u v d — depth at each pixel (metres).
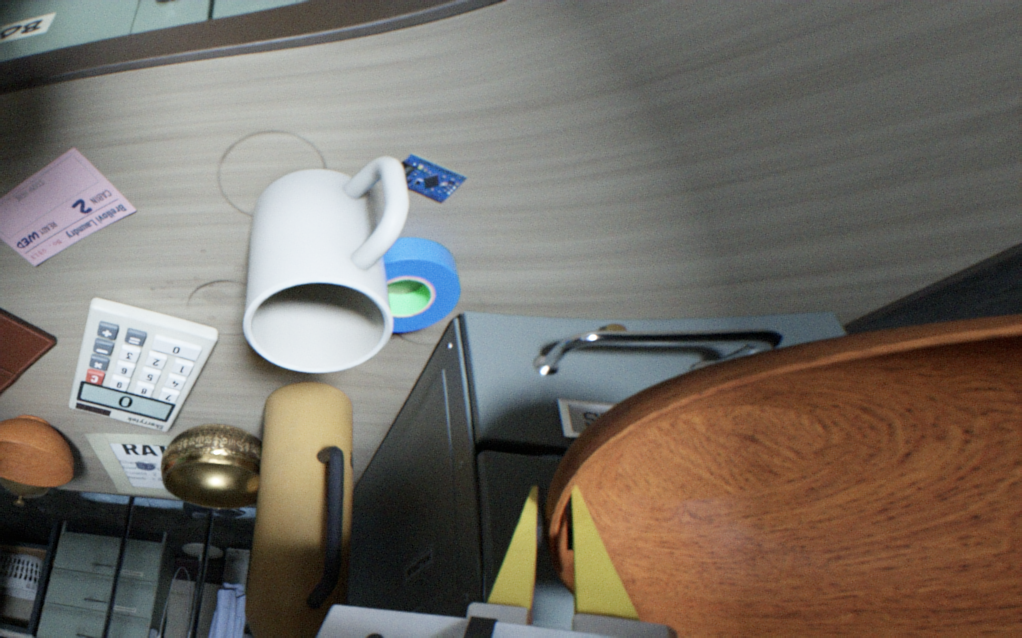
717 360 0.266
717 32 0.194
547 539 0.187
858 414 0.166
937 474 0.165
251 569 0.440
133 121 0.285
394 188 0.220
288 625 0.392
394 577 0.419
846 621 0.172
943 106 0.208
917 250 0.251
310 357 0.311
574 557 0.163
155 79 0.258
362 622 0.170
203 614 3.999
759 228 0.248
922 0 0.187
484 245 0.287
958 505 0.165
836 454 0.173
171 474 0.612
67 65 0.269
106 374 0.502
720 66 0.201
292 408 0.457
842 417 0.168
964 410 0.157
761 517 0.186
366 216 0.264
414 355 0.392
